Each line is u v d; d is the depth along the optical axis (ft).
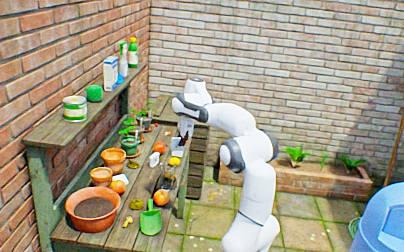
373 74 10.191
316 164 11.559
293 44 10.007
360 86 10.374
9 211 4.080
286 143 11.368
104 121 7.165
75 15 5.199
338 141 11.189
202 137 9.218
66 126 4.486
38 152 4.188
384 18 9.535
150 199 5.483
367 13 9.502
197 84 4.827
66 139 4.167
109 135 7.025
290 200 10.618
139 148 7.254
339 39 9.849
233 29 9.968
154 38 10.246
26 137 4.108
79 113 4.609
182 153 7.077
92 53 6.080
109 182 5.771
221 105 4.147
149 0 9.661
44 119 4.642
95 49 6.163
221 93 10.813
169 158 7.002
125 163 6.654
